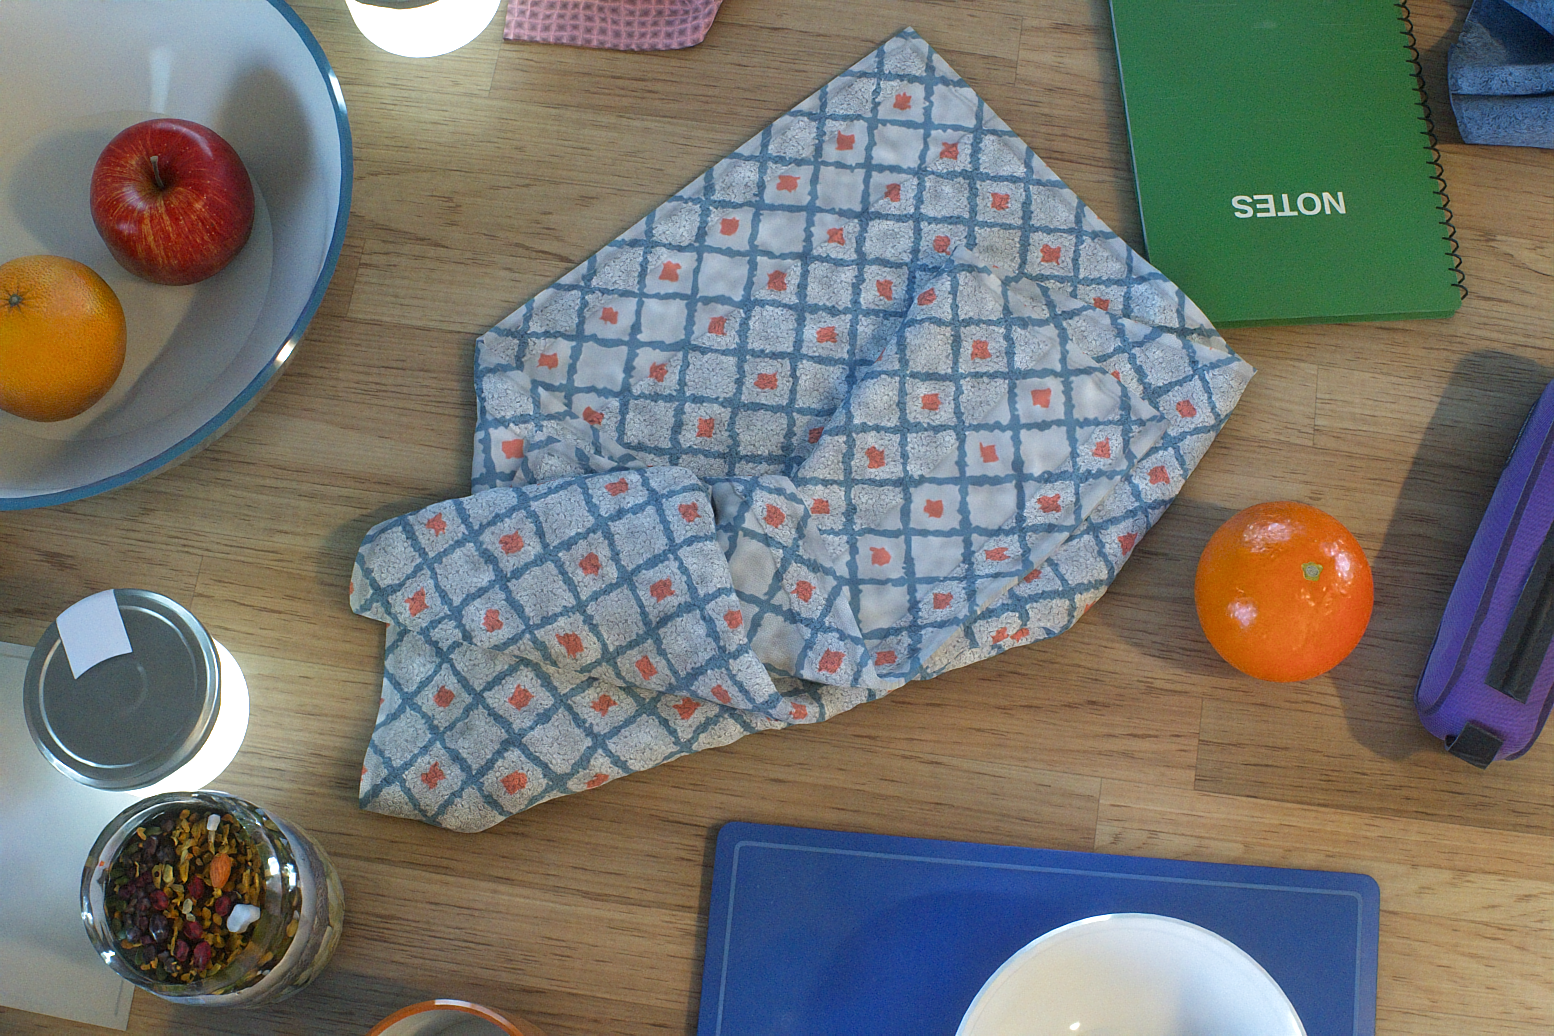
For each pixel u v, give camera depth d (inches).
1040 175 34.14
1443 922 30.37
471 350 33.43
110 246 31.84
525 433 32.55
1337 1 34.82
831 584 30.96
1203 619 30.27
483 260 33.93
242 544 32.45
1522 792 30.96
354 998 30.22
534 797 30.38
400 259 33.96
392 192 34.35
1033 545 31.73
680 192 34.10
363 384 33.27
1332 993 29.84
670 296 33.52
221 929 26.83
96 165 31.45
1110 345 32.96
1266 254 33.31
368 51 35.22
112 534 32.53
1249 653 29.67
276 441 32.98
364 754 31.38
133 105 34.38
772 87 34.88
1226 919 30.21
